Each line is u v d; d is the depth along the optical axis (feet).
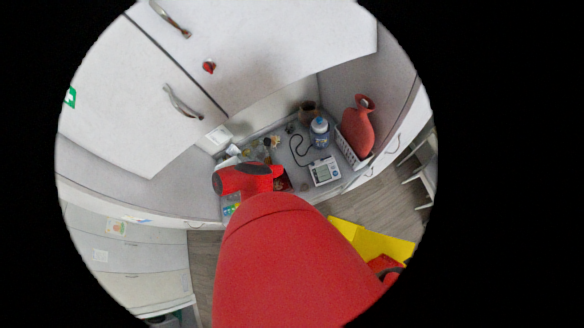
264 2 0.296
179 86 0.613
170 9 0.242
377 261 0.673
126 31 0.228
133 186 1.147
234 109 0.848
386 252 0.690
